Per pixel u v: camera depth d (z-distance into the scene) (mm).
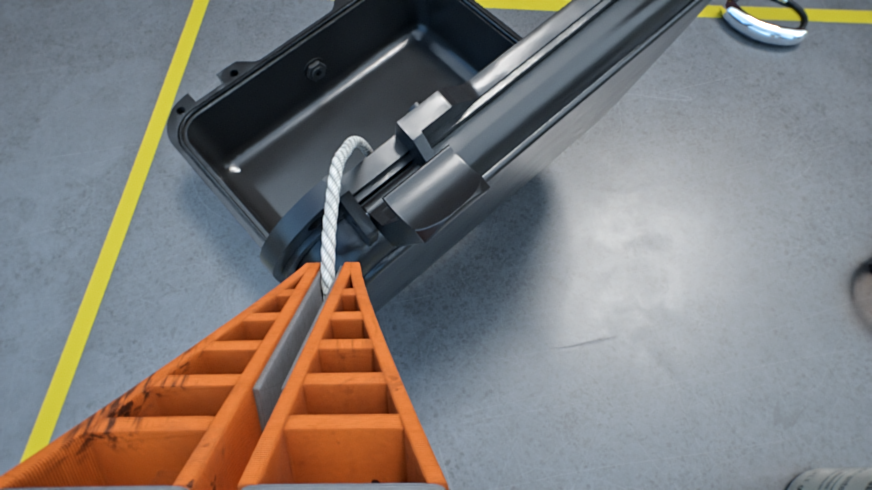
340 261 196
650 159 493
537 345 434
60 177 508
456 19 502
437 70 534
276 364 106
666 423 409
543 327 440
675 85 522
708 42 540
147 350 444
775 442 402
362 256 198
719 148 495
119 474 90
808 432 404
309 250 197
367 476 90
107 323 454
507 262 461
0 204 499
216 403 98
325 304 123
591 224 472
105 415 89
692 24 549
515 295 450
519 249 465
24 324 456
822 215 467
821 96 511
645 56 269
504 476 400
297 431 86
